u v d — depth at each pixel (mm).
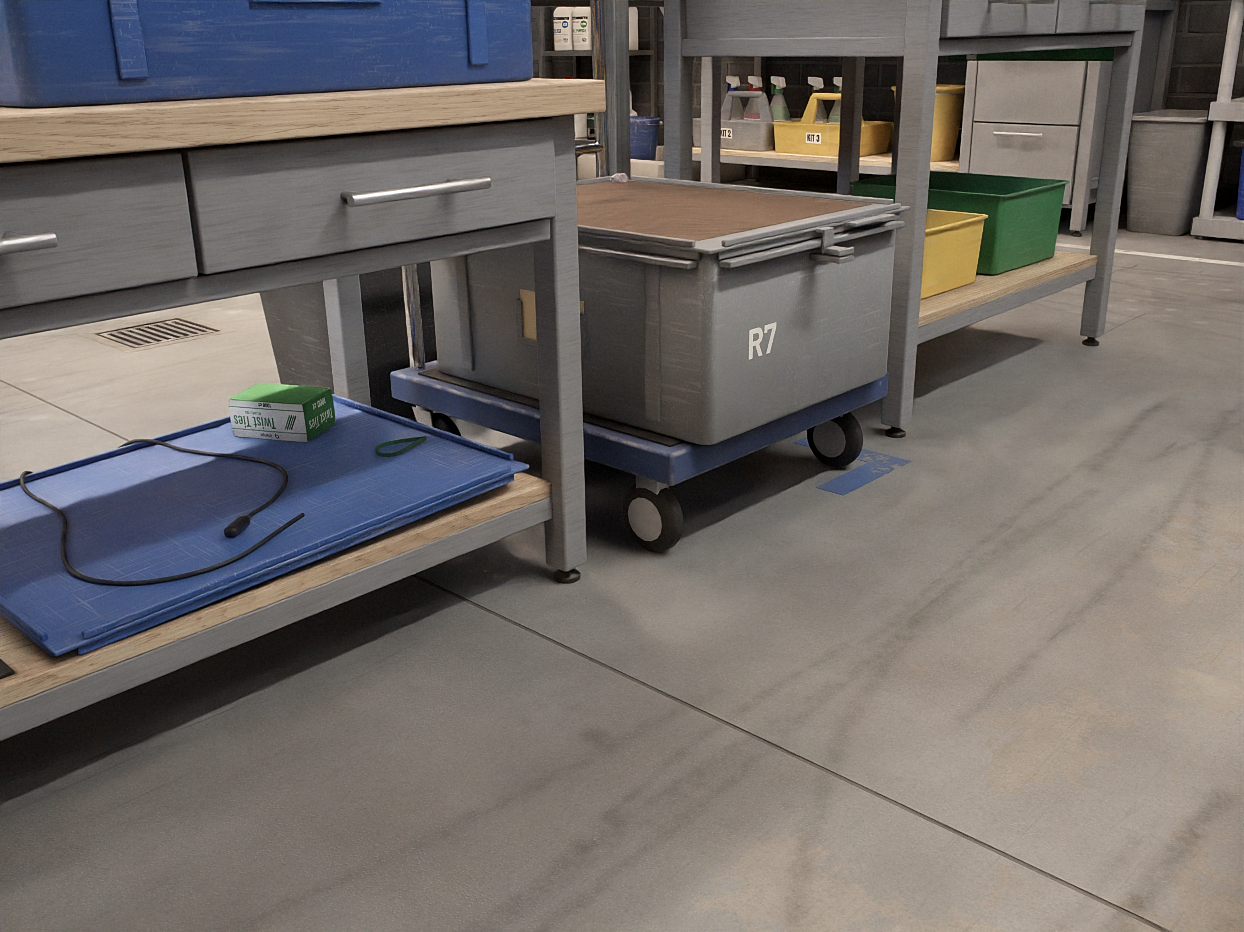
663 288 1476
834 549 1606
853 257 1548
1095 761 1135
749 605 1455
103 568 1214
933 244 2114
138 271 1002
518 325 1681
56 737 1205
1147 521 1678
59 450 2050
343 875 1000
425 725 1215
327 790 1113
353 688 1286
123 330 2889
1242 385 2293
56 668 1060
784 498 1783
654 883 984
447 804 1089
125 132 948
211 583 1156
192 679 1310
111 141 941
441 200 1216
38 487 1434
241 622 1191
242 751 1176
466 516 1383
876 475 1867
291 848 1034
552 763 1148
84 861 1023
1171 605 1435
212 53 1041
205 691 1285
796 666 1314
